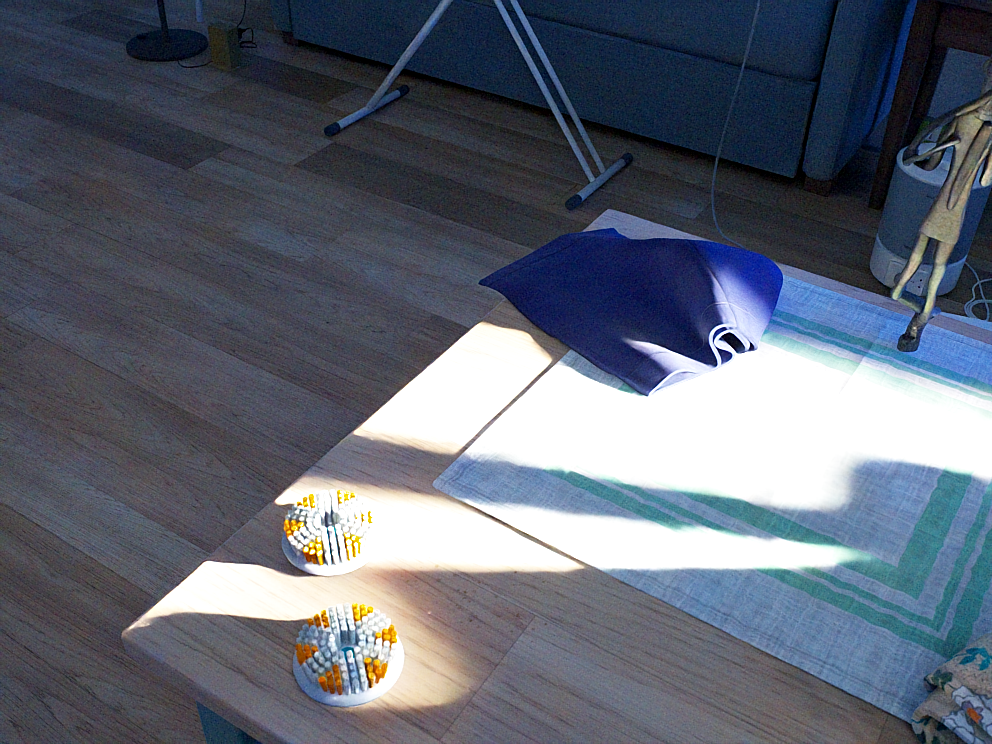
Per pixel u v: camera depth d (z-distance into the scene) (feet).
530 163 9.509
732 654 1.771
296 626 1.795
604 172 9.219
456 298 7.756
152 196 8.861
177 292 7.728
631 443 2.181
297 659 1.722
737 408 2.278
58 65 11.071
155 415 6.630
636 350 2.365
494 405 2.275
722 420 2.247
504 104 10.520
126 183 9.033
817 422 2.251
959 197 2.189
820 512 2.035
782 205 9.012
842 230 8.700
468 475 2.096
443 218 8.681
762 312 2.453
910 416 2.275
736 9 8.543
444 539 1.962
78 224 8.470
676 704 1.690
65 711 4.926
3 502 5.994
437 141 9.819
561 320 2.491
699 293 2.398
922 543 1.976
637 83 9.397
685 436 2.203
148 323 7.411
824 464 2.144
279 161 9.420
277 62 11.246
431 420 2.230
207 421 6.600
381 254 8.216
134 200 8.800
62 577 5.570
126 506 5.996
